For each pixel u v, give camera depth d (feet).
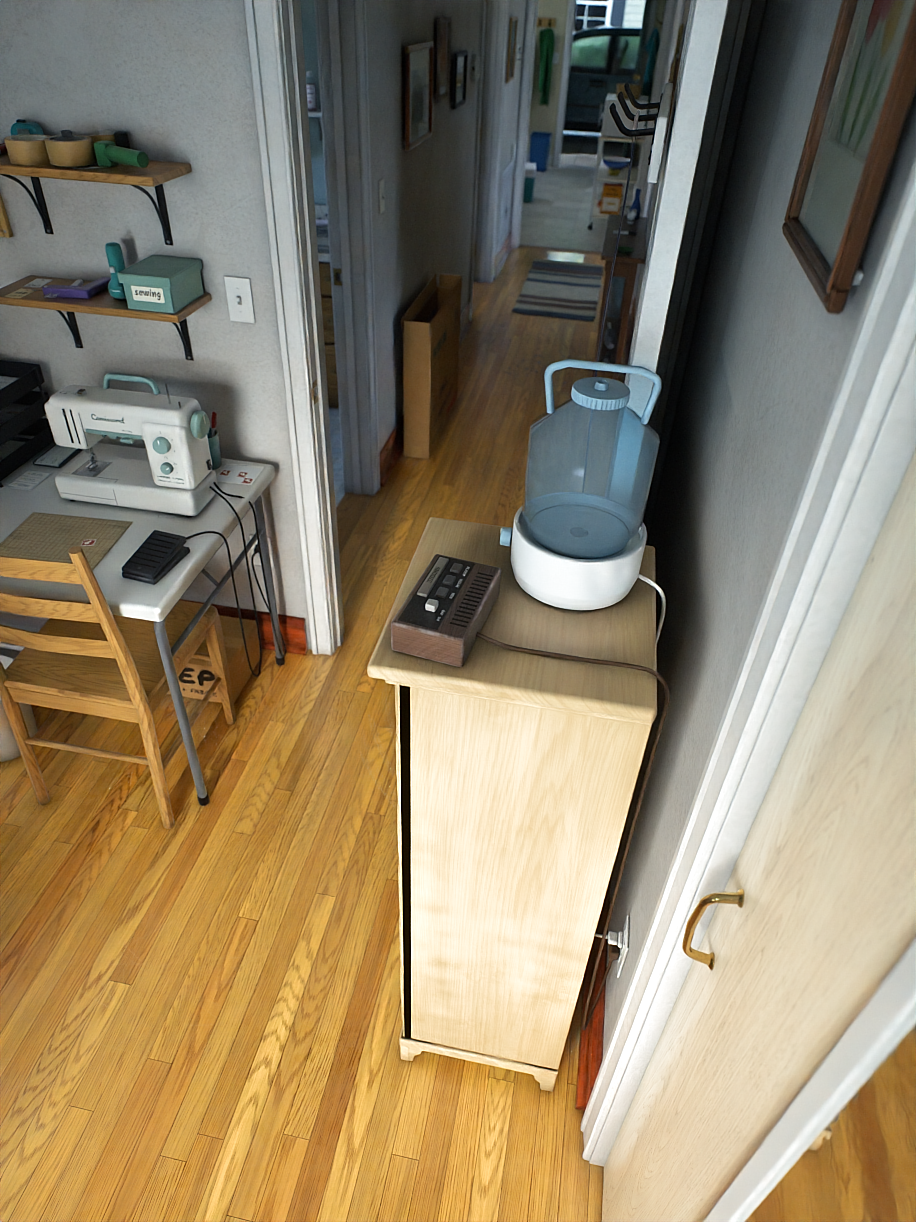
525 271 21.829
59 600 5.678
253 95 5.830
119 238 6.668
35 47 5.905
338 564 8.811
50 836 7.096
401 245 11.623
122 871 6.848
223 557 8.599
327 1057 5.730
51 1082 5.533
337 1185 5.124
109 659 6.788
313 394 7.221
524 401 14.958
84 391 6.423
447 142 13.624
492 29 17.505
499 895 4.265
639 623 3.614
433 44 11.352
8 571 5.445
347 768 7.836
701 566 4.305
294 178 6.125
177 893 6.704
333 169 9.335
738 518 3.530
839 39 2.625
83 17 5.728
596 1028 5.554
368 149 9.302
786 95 3.853
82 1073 5.586
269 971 6.209
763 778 2.802
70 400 6.378
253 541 7.672
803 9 3.745
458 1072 5.684
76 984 6.073
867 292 2.240
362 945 6.405
